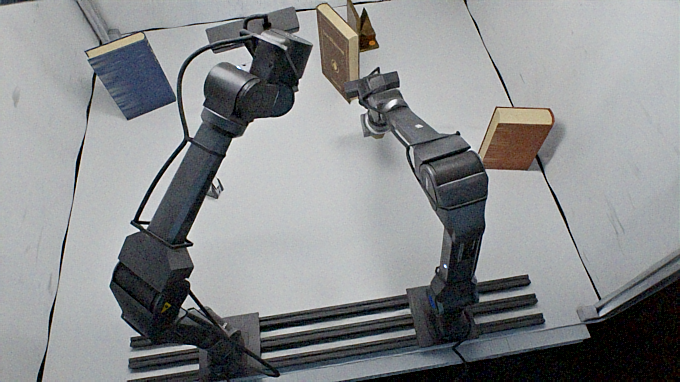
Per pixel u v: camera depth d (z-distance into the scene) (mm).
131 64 1170
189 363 950
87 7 1369
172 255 551
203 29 1495
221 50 621
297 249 1078
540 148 1179
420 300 975
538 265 1040
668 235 768
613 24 834
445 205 656
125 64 1161
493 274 1032
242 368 914
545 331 966
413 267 1046
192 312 757
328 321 988
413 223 1105
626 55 804
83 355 964
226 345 809
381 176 1177
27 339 918
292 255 1071
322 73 1373
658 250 798
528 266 1039
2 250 884
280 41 552
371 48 1413
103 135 1276
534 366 1679
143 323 583
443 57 1394
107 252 1088
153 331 593
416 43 1430
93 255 1085
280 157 1218
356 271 1046
